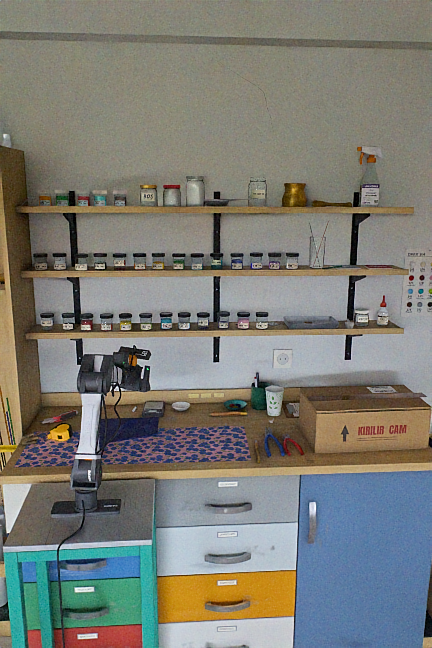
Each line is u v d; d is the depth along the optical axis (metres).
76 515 1.653
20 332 2.123
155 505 1.938
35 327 2.305
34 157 2.224
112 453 2.005
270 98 2.241
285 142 2.284
